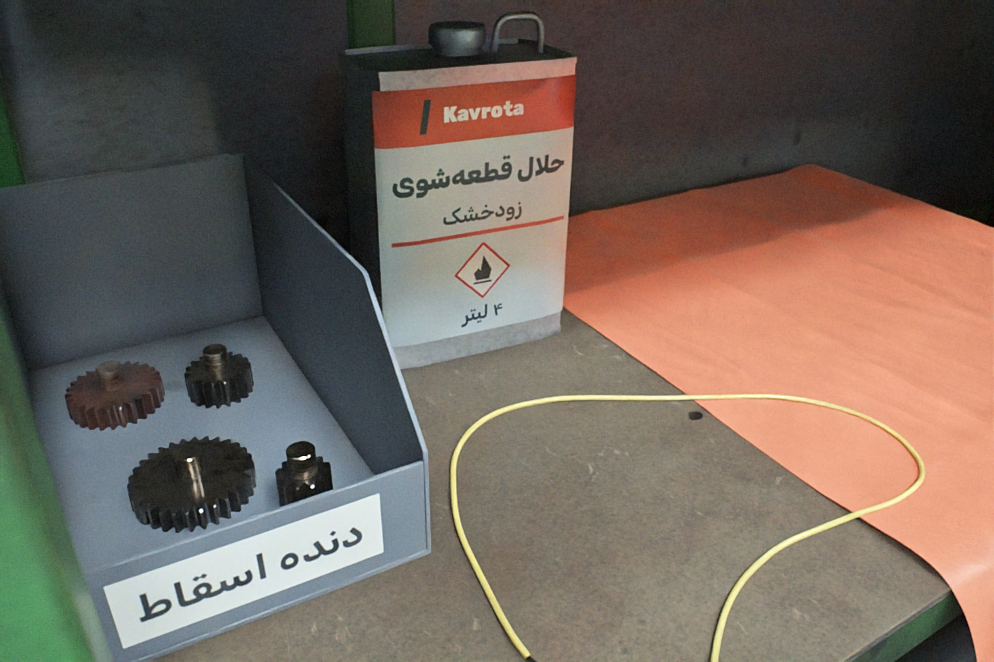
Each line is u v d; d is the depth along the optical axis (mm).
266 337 697
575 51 912
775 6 1039
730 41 1024
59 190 599
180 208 653
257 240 682
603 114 970
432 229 615
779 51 1077
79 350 658
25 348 635
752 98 1088
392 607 443
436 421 599
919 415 610
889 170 1324
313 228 528
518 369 665
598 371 664
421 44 650
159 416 592
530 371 662
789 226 949
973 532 489
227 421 588
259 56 738
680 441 581
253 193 656
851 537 494
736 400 626
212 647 416
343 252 486
